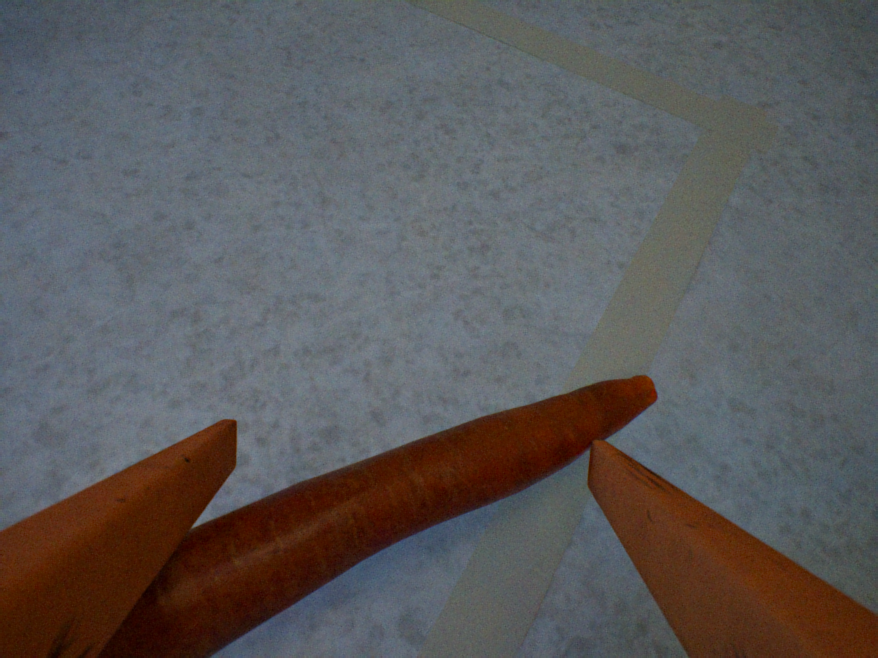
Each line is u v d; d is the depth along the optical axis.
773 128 0.323
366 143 0.296
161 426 0.215
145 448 0.210
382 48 0.337
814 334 0.255
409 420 0.222
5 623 0.069
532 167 0.296
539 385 0.233
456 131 0.305
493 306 0.251
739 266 0.272
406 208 0.276
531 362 0.239
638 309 0.255
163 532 0.113
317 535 0.131
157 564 0.111
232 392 0.223
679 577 0.104
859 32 0.378
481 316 0.248
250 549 0.127
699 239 0.278
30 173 0.272
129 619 0.116
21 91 0.299
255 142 0.291
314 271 0.254
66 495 0.200
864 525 0.213
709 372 0.242
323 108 0.307
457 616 0.189
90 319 0.235
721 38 0.364
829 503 0.217
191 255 0.254
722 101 0.332
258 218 0.267
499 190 0.286
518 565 0.198
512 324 0.247
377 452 0.215
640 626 0.191
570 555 0.201
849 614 0.078
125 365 0.226
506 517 0.206
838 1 0.396
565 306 0.254
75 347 0.228
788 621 0.076
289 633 0.184
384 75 0.324
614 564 0.201
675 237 0.278
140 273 0.248
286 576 0.128
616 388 0.166
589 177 0.295
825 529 0.212
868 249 0.283
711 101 0.332
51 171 0.273
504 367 0.237
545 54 0.343
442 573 0.195
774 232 0.284
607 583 0.197
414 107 0.313
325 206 0.273
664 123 0.320
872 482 0.222
